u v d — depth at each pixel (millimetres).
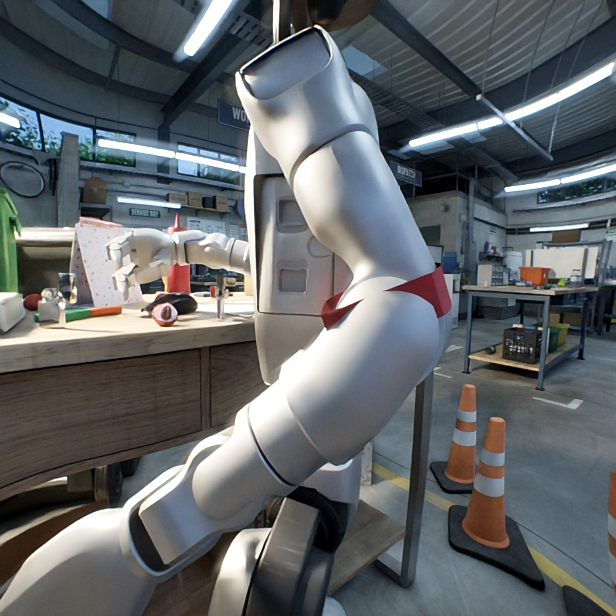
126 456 504
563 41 5167
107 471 1333
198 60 5308
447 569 1135
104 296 745
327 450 192
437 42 4779
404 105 5142
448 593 1055
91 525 233
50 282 1225
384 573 1123
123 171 6221
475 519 1247
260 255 332
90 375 463
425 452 1030
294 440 197
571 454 1906
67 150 3697
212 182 7287
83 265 749
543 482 1631
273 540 323
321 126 211
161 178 6859
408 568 1050
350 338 194
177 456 1891
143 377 511
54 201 5686
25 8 4838
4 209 632
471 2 4233
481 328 6656
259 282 337
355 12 398
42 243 1115
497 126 7373
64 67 5438
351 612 986
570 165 7719
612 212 7763
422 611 998
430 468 1781
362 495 1578
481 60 5148
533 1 4441
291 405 197
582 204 7958
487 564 1164
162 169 6854
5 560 720
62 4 4382
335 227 211
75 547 229
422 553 1206
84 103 5902
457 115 6232
